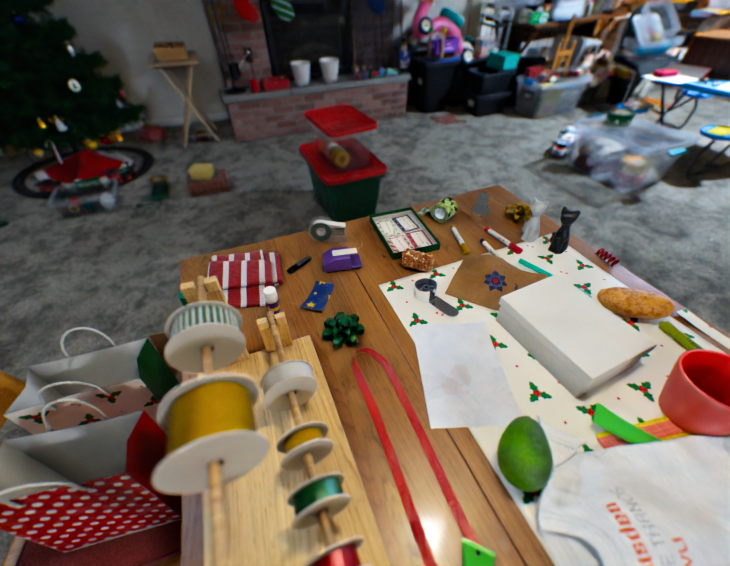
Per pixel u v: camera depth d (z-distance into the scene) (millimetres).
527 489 463
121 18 3113
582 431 552
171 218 2411
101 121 2661
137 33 3201
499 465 486
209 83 3606
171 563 688
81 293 1882
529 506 480
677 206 2411
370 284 803
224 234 2267
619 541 424
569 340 596
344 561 356
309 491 396
